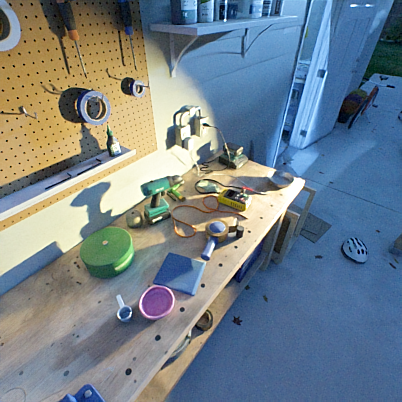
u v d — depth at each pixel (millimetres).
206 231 1083
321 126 3675
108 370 724
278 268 2049
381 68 7680
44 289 921
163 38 1007
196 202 1311
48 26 673
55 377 710
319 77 3009
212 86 1399
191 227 1170
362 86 6212
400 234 2131
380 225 2442
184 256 1037
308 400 1382
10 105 679
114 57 854
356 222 2472
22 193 774
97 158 942
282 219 1675
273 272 2020
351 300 1838
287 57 2033
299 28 1989
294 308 1788
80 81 798
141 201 1317
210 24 906
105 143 966
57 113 783
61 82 755
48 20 668
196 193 1371
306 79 3114
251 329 1674
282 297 1853
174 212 1250
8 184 756
